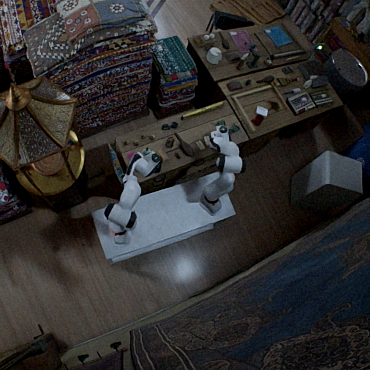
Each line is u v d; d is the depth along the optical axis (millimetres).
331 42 4393
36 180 2583
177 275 3355
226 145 2364
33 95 1779
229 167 2258
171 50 3310
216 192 2485
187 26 4494
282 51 3604
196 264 3428
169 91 3367
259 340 911
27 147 1884
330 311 823
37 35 2327
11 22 2796
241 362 771
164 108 3716
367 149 3559
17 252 3103
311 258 1825
